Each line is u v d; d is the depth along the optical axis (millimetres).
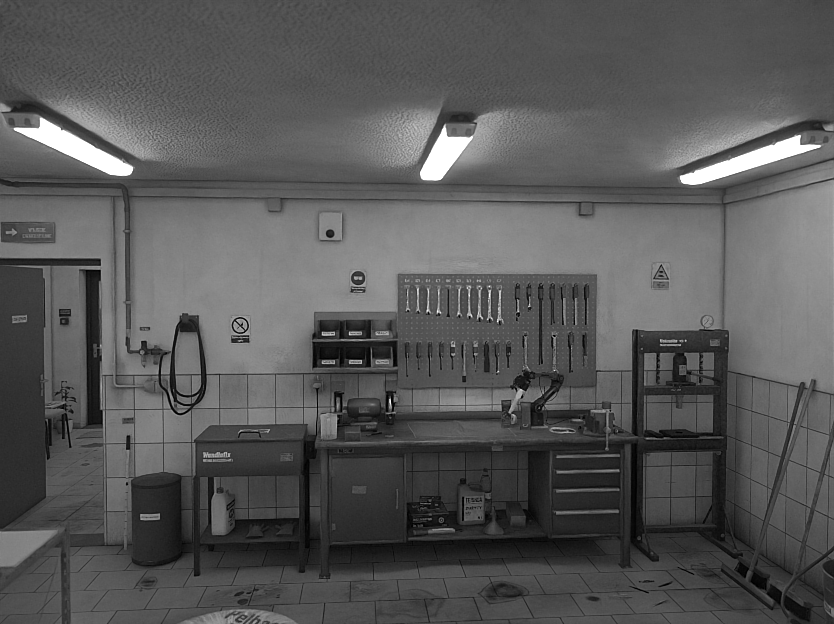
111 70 2404
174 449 4885
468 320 5022
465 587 4193
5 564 2251
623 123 3156
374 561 4590
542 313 5068
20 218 4750
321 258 4938
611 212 5114
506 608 3917
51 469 6912
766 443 4659
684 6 1852
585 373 5110
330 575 4351
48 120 2915
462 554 4714
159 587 4184
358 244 4958
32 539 2486
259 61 2306
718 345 4812
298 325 4938
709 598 4049
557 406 5120
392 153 3863
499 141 3545
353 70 2399
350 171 4456
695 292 5189
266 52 2218
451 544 4899
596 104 2834
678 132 3335
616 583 4254
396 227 4978
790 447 4159
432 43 2134
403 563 4558
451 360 5020
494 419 5028
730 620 3780
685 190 5159
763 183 4695
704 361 5212
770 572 4424
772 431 4592
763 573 4138
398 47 2170
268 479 4949
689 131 3313
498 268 5052
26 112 2799
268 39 2103
